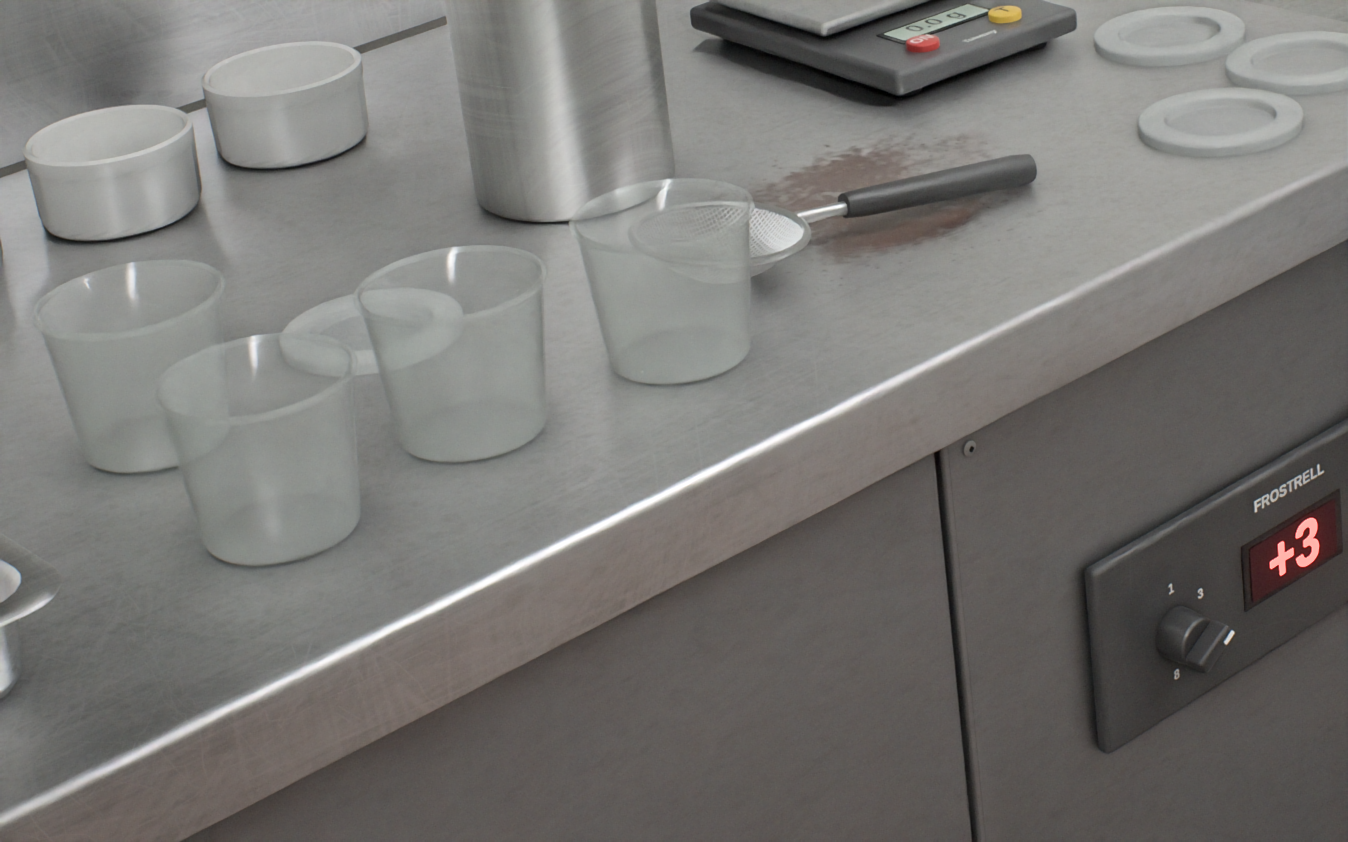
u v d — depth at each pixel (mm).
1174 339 1401
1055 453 1358
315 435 1249
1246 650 1473
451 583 1115
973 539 1332
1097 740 1421
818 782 1294
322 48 1614
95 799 1016
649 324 1324
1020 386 1299
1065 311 1310
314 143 1558
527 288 1377
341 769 1114
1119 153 1465
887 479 1286
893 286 1337
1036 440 1348
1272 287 1444
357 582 1123
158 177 1484
